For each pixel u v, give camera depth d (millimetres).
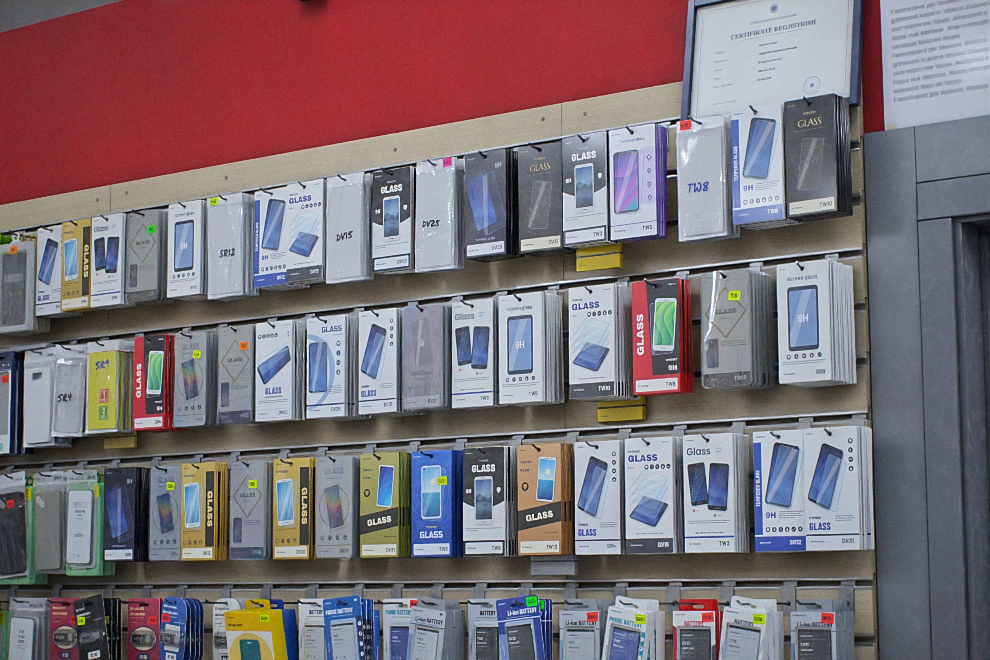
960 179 3028
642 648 3099
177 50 4122
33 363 4142
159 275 3956
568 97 3505
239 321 3928
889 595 3037
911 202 3079
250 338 3752
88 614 3878
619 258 3312
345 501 3569
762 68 3240
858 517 2962
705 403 3252
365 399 3567
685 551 3136
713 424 3255
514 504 3377
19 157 4396
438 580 3549
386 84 3765
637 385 3237
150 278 3952
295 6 3929
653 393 3217
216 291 3820
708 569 3218
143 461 4054
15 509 4109
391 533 3500
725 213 3171
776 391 3175
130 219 4005
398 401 3528
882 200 3110
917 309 3056
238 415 3750
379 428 3666
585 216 3315
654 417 3309
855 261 3113
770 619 2983
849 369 3065
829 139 3052
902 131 3100
